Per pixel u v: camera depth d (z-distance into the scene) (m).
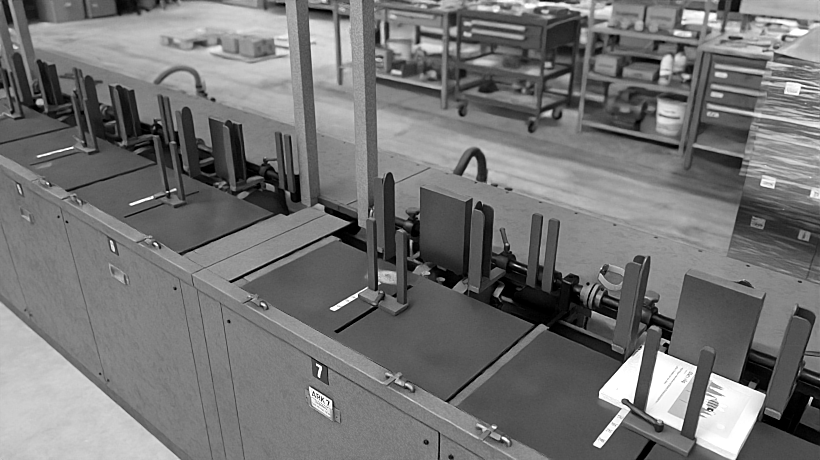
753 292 1.213
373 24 1.689
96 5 10.529
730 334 1.254
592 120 5.418
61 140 2.589
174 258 1.745
